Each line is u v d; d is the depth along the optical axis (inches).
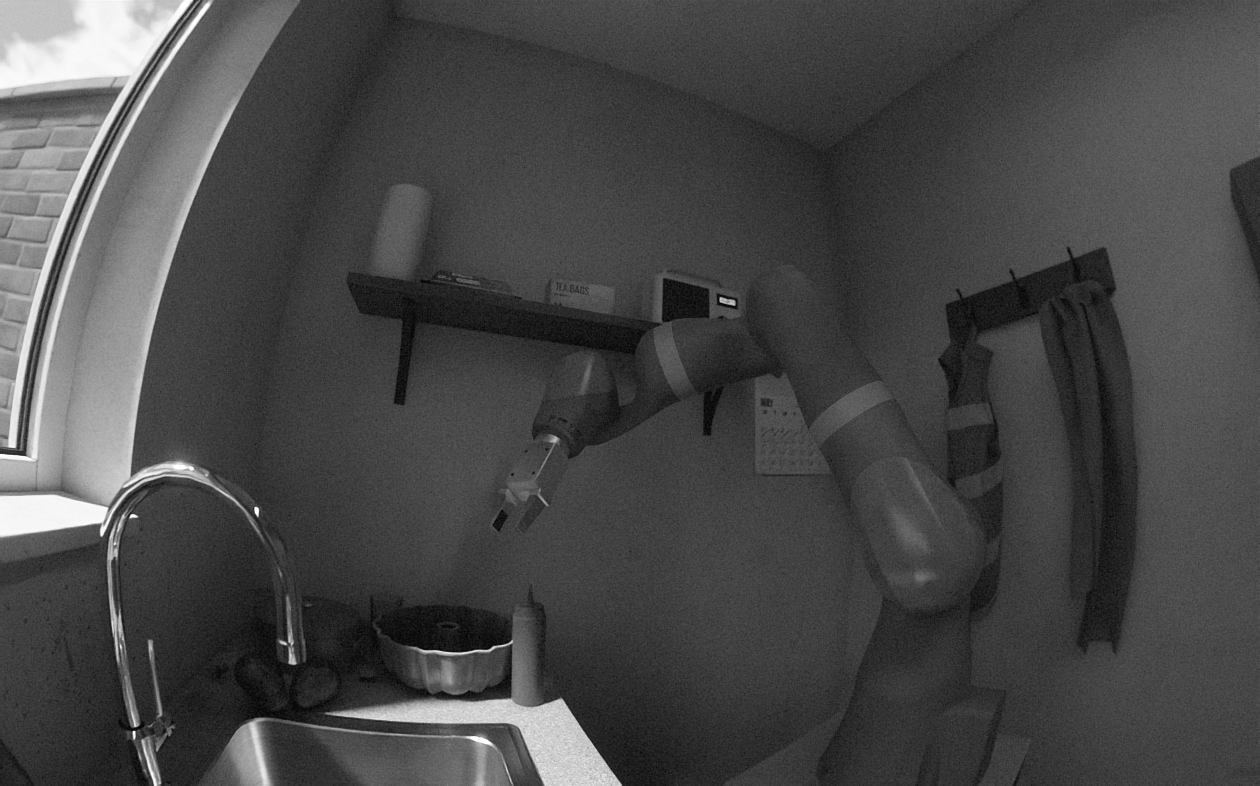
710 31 48.10
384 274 33.47
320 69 29.59
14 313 21.53
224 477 11.57
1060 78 30.33
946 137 45.93
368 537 34.17
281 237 31.51
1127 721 15.39
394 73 43.48
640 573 42.25
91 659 8.23
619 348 44.91
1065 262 31.62
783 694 44.84
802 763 20.25
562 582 39.41
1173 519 18.77
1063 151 31.47
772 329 26.30
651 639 41.06
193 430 20.54
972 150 42.47
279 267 32.34
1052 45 30.32
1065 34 28.40
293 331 35.19
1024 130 35.67
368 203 39.95
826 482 53.10
